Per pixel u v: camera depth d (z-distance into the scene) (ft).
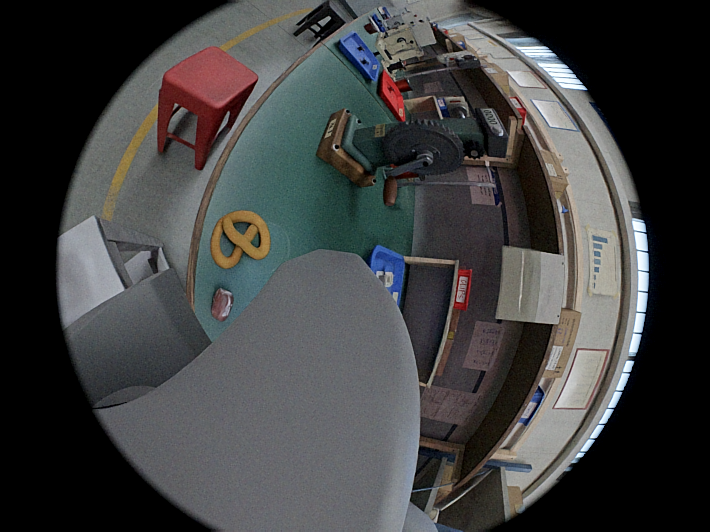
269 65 1.621
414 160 0.760
